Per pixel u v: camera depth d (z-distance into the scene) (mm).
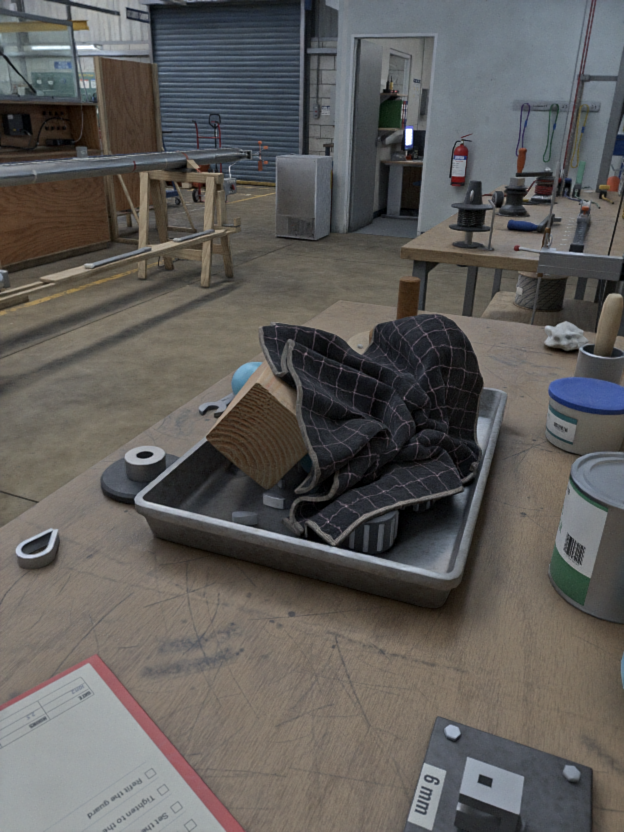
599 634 529
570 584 556
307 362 714
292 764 417
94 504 685
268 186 12302
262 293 5044
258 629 525
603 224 2622
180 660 494
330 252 6596
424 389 736
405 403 715
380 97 7903
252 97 11803
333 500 667
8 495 2349
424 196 7139
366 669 490
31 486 2408
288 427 654
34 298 4762
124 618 533
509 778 367
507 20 6219
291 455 665
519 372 1070
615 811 393
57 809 382
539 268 1530
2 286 3122
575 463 562
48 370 3470
